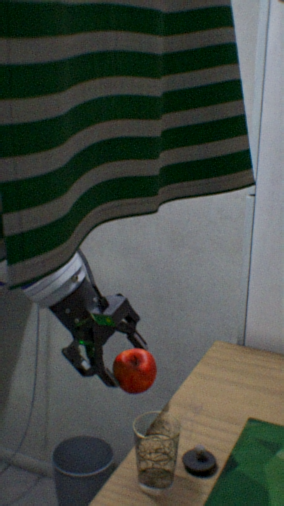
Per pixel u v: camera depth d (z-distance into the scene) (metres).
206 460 0.861
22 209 0.281
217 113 0.432
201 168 0.441
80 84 0.327
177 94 0.427
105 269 1.817
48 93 0.279
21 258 0.287
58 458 1.942
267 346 1.191
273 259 1.134
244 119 0.445
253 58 1.458
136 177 0.387
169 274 1.729
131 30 0.355
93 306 0.936
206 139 0.436
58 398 2.052
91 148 0.350
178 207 1.656
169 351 1.806
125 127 0.371
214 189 0.445
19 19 0.256
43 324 1.984
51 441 2.126
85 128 0.340
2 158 0.267
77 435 1.980
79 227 0.345
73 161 0.329
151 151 0.388
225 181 0.443
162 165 0.430
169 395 1.853
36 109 0.275
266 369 1.126
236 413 0.992
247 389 1.061
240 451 0.899
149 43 0.364
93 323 0.960
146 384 0.964
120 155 0.375
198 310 1.723
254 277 1.160
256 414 0.990
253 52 1.454
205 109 0.431
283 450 0.903
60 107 0.290
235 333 1.695
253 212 1.126
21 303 1.998
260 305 1.172
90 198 0.360
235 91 0.435
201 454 0.855
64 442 1.956
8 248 0.279
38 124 0.278
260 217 1.121
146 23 0.359
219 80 0.428
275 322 1.169
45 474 2.170
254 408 1.006
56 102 0.286
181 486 0.829
